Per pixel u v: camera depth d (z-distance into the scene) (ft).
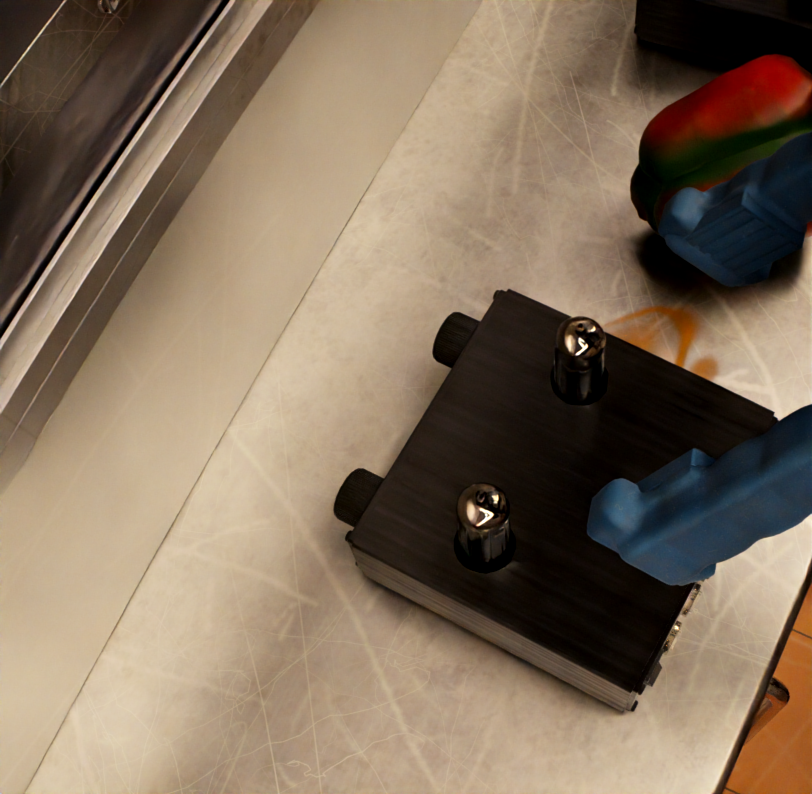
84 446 1.316
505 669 1.502
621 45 1.757
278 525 1.599
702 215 1.187
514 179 1.708
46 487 1.278
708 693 1.458
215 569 1.594
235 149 1.330
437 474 1.446
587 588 1.380
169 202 1.095
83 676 1.561
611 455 1.423
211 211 1.345
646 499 1.064
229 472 1.632
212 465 1.638
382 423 1.622
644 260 1.641
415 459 1.455
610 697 1.414
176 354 1.422
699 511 0.991
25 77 0.893
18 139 0.922
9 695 1.394
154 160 1.092
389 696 1.513
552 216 1.681
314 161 1.531
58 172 0.993
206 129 1.096
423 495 1.441
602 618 1.368
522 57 1.773
